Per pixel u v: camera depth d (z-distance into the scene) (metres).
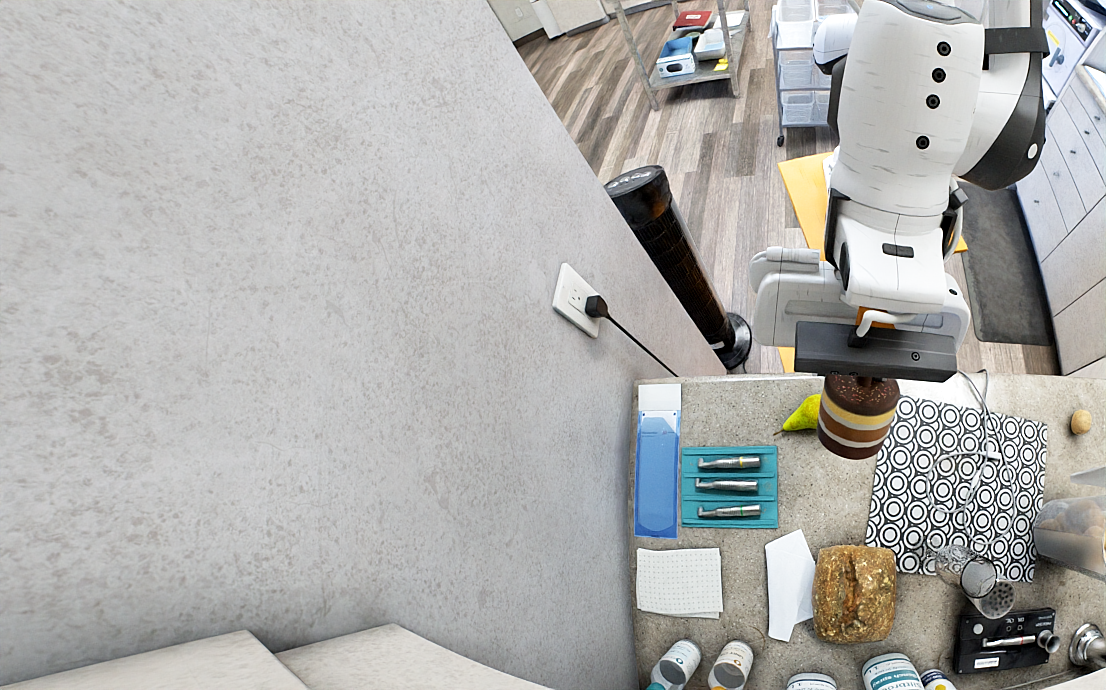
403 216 0.160
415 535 0.197
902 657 0.573
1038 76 0.175
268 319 0.069
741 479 0.628
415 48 0.106
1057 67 1.035
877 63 0.138
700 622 0.603
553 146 0.341
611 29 2.167
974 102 0.154
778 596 0.601
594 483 0.523
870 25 0.127
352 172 0.102
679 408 0.656
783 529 0.628
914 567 0.613
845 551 0.567
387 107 0.108
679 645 0.563
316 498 0.107
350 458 0.138
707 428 0.652
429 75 0.131
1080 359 1.371
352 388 0.139
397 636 0.139
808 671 0.591
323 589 0.101
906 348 0.256
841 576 0.537
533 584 0.356
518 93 0.246
